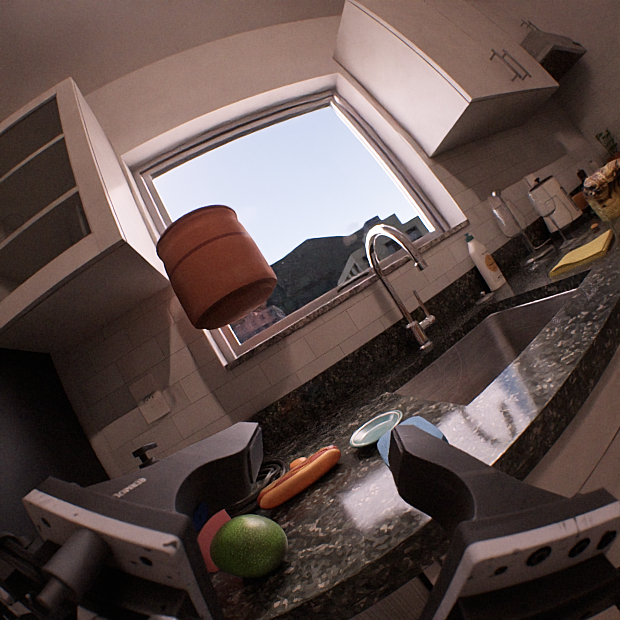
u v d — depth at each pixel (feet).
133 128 2.985
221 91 3.233
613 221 1.841
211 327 2.162
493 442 0.809
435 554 0.652
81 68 2.579
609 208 1.861
